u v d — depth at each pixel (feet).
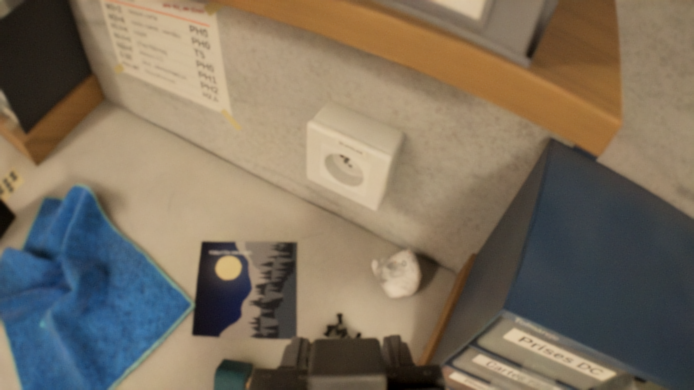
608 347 0.698
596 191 0.914
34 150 1.708
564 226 0.850
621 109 0.400
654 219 0.885
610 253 0.820
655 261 0.816
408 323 1.533
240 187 1.806
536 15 0.364
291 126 1.500
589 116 0.404
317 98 1.334
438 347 1.283
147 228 1.653
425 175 1.359
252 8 0.517
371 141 1.220
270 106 1.472
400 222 1.613
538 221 0.851
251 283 1.568
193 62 1.476
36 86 1.593
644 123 0.835
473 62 0.433
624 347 0.697
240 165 1.874
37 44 1.489
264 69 1.345
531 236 0.829
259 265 1.612
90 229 1.530
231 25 1.259
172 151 1.886
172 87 1.665
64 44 1.646
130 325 1.402
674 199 0.919
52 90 1.702
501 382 1.053
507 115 1.041
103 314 1.405
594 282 0.778
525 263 0.793
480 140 1.146
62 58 1.674
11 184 1.694
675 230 0.872
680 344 0.699
